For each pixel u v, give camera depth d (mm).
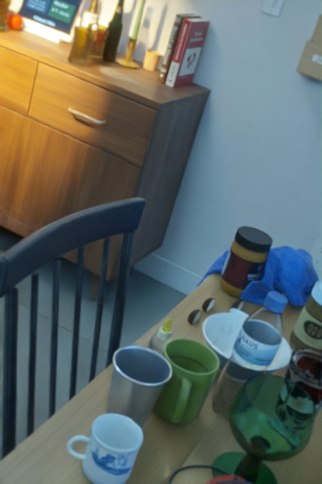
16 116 2481
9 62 2428
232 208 2713
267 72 2502
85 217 1252
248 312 1348
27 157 2511
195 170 2733
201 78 2614
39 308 2515
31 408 1249
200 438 990
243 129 2602
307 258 1482
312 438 1060
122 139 2327
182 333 1218
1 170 2578
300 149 2532
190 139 2644
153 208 2602
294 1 2389
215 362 1006
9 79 2448
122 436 896
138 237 2591
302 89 2466
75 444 911
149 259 2924
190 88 2527
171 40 2414
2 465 844
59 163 2460
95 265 2521
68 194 2482
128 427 888
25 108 2455
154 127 2288
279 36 2446
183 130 2534
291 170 2569
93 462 850
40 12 2617
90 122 2360
